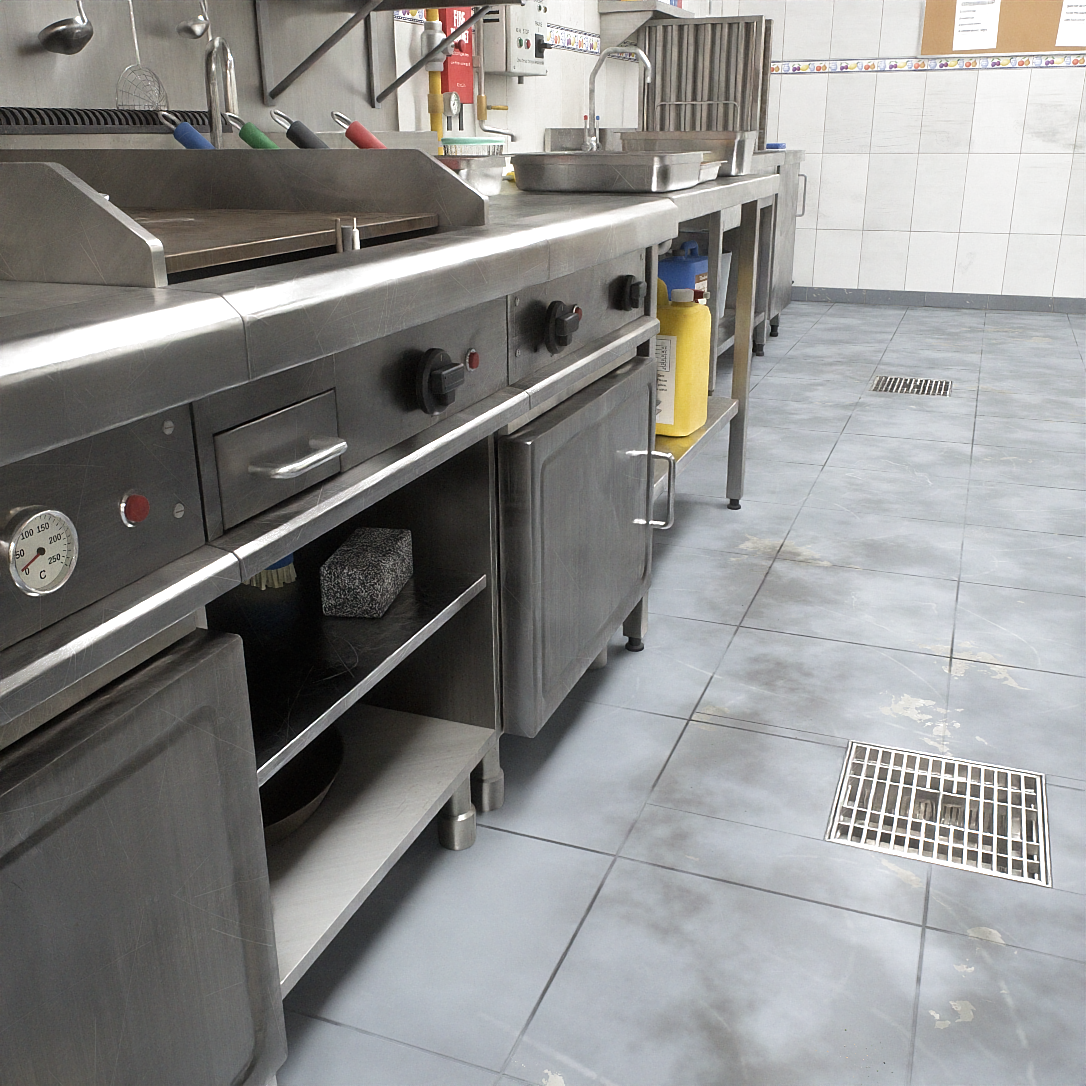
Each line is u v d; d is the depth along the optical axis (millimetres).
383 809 1369
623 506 1838
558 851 1567
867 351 5044
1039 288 6030
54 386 629
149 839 800
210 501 861
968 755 1797
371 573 1314
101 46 2009
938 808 1664
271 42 2467
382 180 1343
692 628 2261
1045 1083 1181
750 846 1574
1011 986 1314
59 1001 733
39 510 689
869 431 3717
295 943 1144
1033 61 5699
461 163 1759
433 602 1384
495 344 1335
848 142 6141
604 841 1587
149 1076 833
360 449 1065
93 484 742
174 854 829
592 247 1454
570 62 4147
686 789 1711
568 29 4090
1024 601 2378
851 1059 1213
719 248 3884
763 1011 1280
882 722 1900
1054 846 1569
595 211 1537
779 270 5002
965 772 1778
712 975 1335
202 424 841
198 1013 882
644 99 4509
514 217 1427
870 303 6374
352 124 1676
